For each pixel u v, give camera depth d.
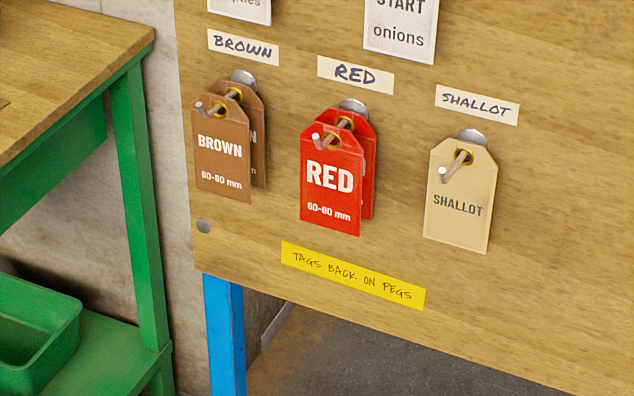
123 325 2.062
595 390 0.869
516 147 0.770
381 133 0.815
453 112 0.777
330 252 0.909
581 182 0.764
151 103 1.747
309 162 0.806
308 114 0.835
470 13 0.726
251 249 0.949
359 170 0.790
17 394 1.900
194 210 0.952
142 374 1.964
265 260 0.949
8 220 1.534
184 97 0.881
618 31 0.688
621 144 0.733
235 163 0.839
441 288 0.878
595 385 0.866
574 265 0.807
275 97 0.840
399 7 0.709
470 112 0.770
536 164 0.771
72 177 1.935
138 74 1.669
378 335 2.353
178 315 2.029
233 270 0.975
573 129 0.742
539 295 0.838
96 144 1.693
